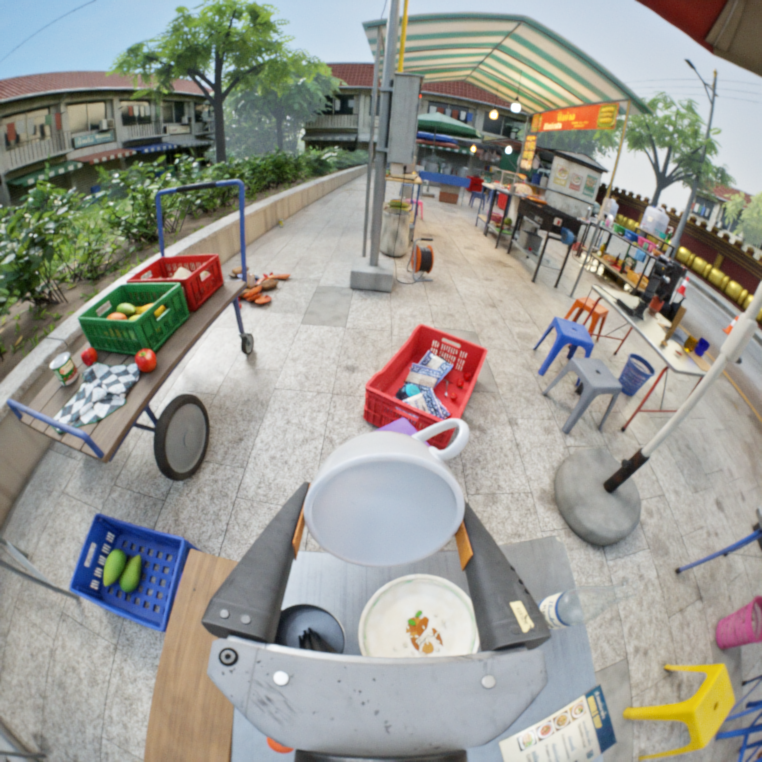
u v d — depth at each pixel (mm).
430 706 62
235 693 59
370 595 398
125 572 644
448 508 176
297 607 297
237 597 101
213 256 1287
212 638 438
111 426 689
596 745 139
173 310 1025
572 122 2287
